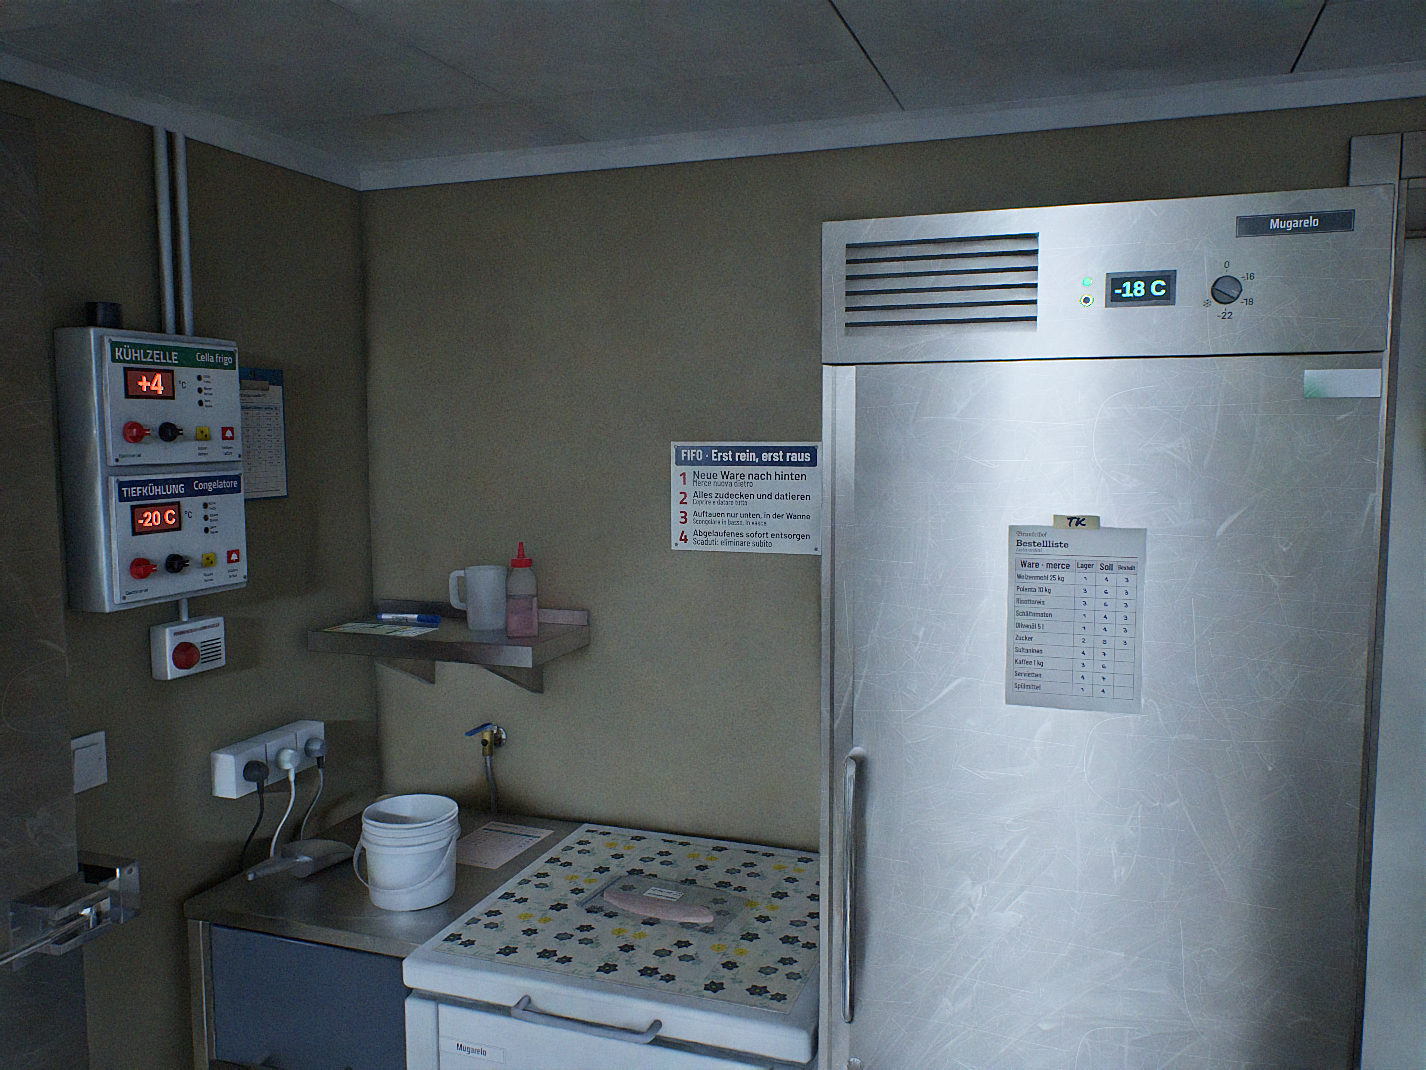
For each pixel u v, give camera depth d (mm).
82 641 1758
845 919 1344
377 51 1626
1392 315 1751
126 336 1723
